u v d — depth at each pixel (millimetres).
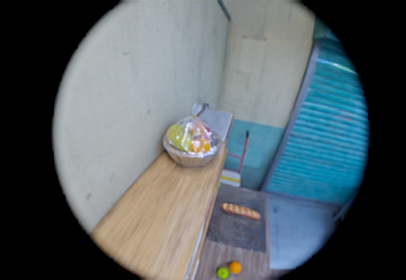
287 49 1304
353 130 1408
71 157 214
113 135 308
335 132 1486
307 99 1421
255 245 896
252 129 1803
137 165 420
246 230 991
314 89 1362
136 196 370
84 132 235
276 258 1431
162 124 520
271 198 2118
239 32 1345
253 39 1344
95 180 275
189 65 642
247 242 913
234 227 1006
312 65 1246
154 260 245
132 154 388
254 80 1529
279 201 2076
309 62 1251
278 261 1399
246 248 877
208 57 903
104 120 276
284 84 1465
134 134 380
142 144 426
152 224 311
